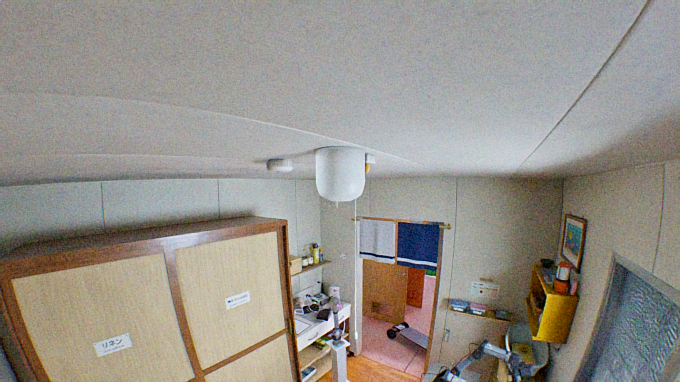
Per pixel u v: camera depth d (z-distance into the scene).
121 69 0.133
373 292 3.737
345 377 2.070
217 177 1.621
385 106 0.306
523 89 0.204
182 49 0.134
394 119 0.367
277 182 2.327
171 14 0.095
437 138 0.493
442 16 0.118
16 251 0.504
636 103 0.152
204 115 0.295
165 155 0.559
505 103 0.252
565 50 0.119
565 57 0.128
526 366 0.995
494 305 1.812
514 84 0.197
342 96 0.271
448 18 0.119
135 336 0.885
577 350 0.792
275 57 0.172
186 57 0.146
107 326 0.768
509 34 0.122
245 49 0.153
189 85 0.196
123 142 0.354
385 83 0.232
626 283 0.584
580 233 1.021
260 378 1.626
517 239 1.673
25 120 0.134
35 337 0.456
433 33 0.138
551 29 0.103
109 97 0.175
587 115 0.229
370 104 0.299
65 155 0.339
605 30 0.082
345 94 0.264
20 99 0.096
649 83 0.109
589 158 0.514
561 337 0.979
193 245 1.219
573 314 0.943
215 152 0.603
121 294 0.848
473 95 0.243
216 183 1.781
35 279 0.499
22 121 0.132
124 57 0.119
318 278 2.931
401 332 3.122
